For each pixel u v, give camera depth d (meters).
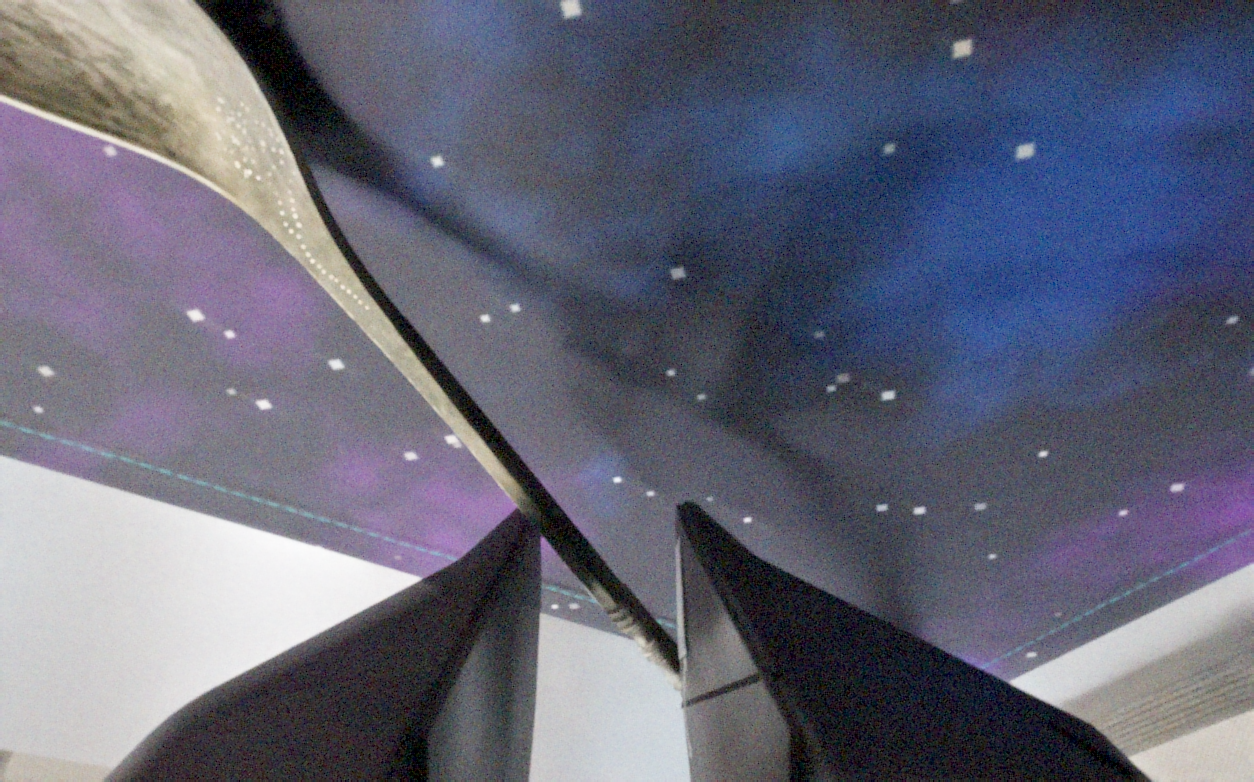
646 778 0.260
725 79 0.104
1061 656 0.198
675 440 0.149
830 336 0.132
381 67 0.104
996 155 0.110
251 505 0.165
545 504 0.124
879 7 0.098
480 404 0.144
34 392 0.145
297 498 0.164
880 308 0.128
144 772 0.065
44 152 0.113
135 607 0.198
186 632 0.205
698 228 0.119
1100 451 0.149
